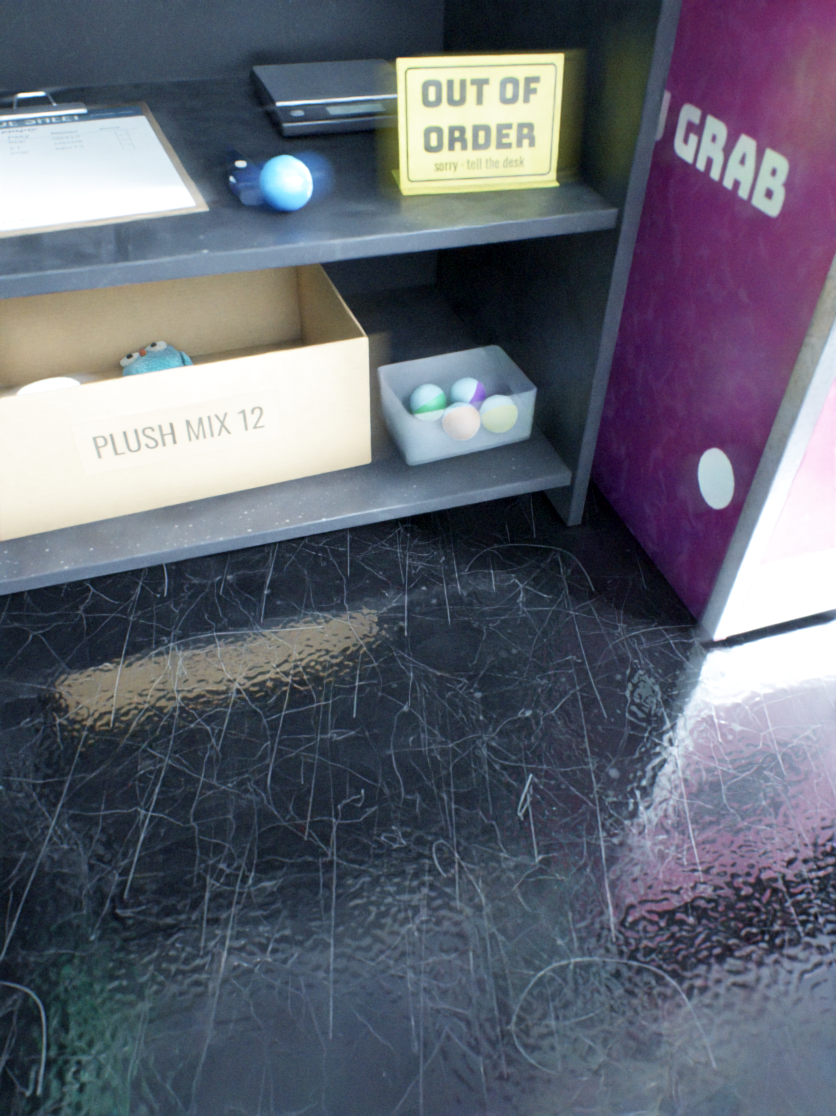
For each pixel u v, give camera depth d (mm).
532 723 814
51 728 797
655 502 943
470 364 1141
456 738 800
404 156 771
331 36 1046
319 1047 607
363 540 997
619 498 1022
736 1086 596
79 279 662
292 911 677
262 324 1140
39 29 952
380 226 728
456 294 1232
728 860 718
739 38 677
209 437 876
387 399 1075
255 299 1113
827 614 929
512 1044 612
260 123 919
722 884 702
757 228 700
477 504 1050
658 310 863
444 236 734
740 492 792
